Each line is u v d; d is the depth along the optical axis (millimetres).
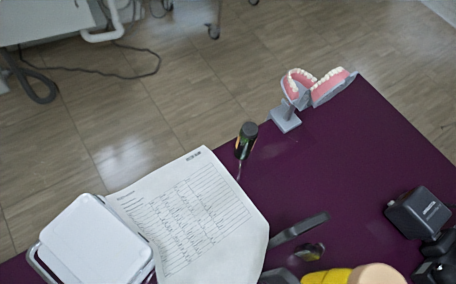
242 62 1948
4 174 1434
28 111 1610
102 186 1457
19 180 1428
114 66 1820
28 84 1598
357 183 582
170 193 532
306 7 2291
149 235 476
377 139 637
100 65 1812
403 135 650
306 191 562
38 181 1435
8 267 450
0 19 1231
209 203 530
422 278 479
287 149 602
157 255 451
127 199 516
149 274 466
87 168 1493
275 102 1819
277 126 626
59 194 1416
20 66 1745
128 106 1693
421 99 1959
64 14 1332
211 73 1875
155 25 2025
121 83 1765
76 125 1601
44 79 1676
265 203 542
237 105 1778
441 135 1833
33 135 1546
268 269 489
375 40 2193
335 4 2348
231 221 519
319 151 608
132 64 1842
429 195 505
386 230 542
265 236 490
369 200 567
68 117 1619
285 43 2077
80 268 407
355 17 2296
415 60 2134
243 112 1758
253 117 1749
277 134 617
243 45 2024
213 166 566
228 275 476
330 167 593
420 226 487
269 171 574
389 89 1972
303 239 518
